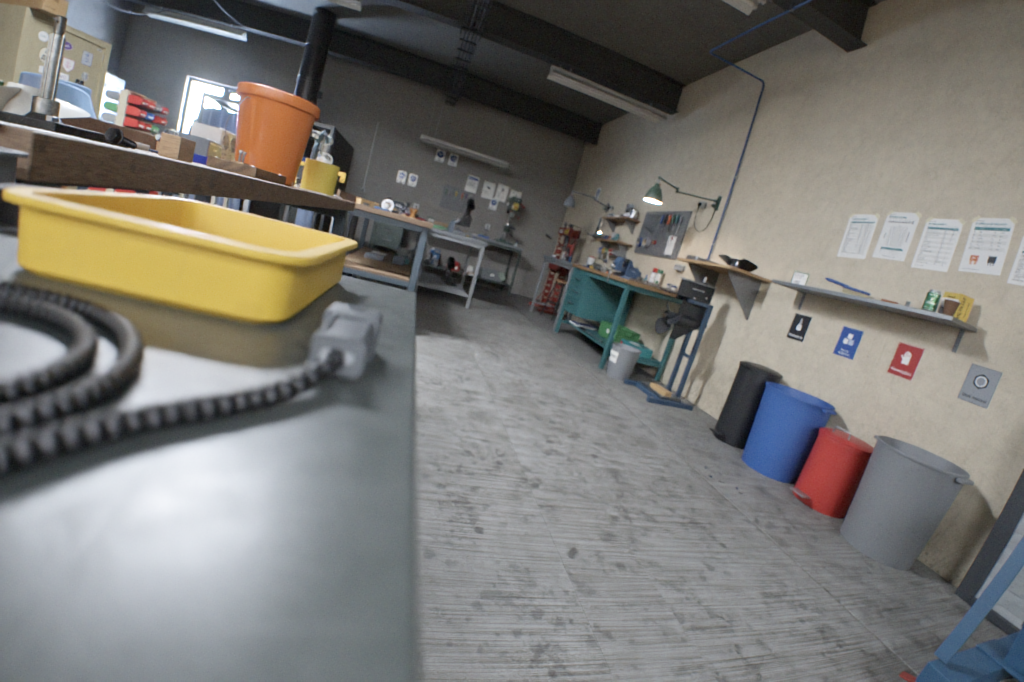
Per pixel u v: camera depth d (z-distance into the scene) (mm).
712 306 3509
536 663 947
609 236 6008
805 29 3259
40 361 90
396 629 57
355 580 63
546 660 961
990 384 1772
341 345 130
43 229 133
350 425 109
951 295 1919
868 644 1235
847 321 2587
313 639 52
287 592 57
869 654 1188
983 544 1587
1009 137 1811
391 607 60
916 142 2312
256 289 155
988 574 1538
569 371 3723
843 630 1285
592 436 2423
